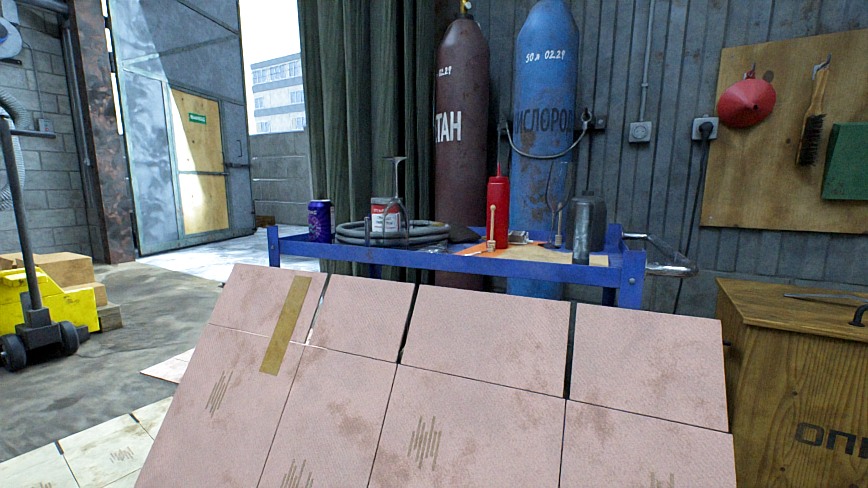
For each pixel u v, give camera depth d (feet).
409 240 2.794
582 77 4.854
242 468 2.214
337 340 2.379
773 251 4.121
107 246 13.095
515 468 1.785
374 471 1.977
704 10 4.145
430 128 5.325
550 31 4.031
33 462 3.874
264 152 26.321
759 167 4.043
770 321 2.591
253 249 16.376
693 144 4.349
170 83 14.994
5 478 3.659
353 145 5.010
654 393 1.740
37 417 4.640
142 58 13.806
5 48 11.354
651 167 4.610
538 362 1.953
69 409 4.808
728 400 2.995
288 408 2.284
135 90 13.626
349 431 2.108
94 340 6.892
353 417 2.134
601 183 4.900
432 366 2.119
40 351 6.227
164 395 5.141
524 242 3.156
